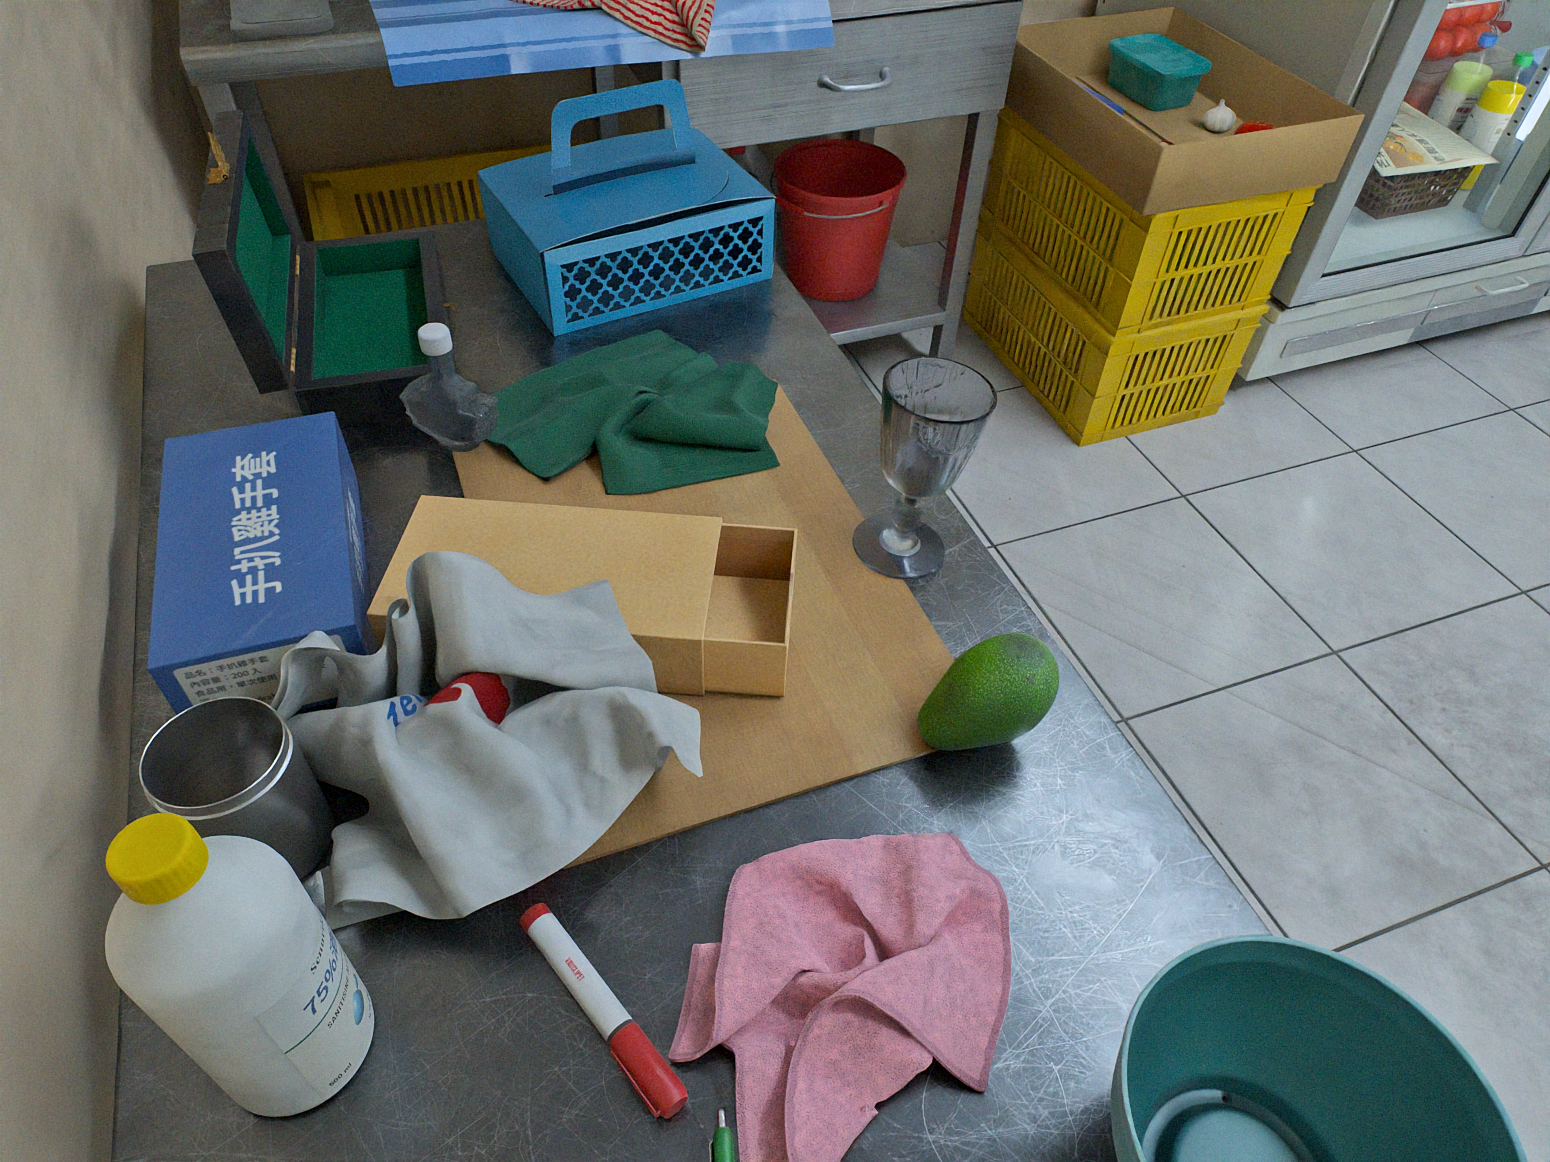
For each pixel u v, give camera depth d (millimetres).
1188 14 2074
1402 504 2040
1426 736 1660
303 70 1413
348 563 705
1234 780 1592
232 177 858
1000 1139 537
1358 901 1463
